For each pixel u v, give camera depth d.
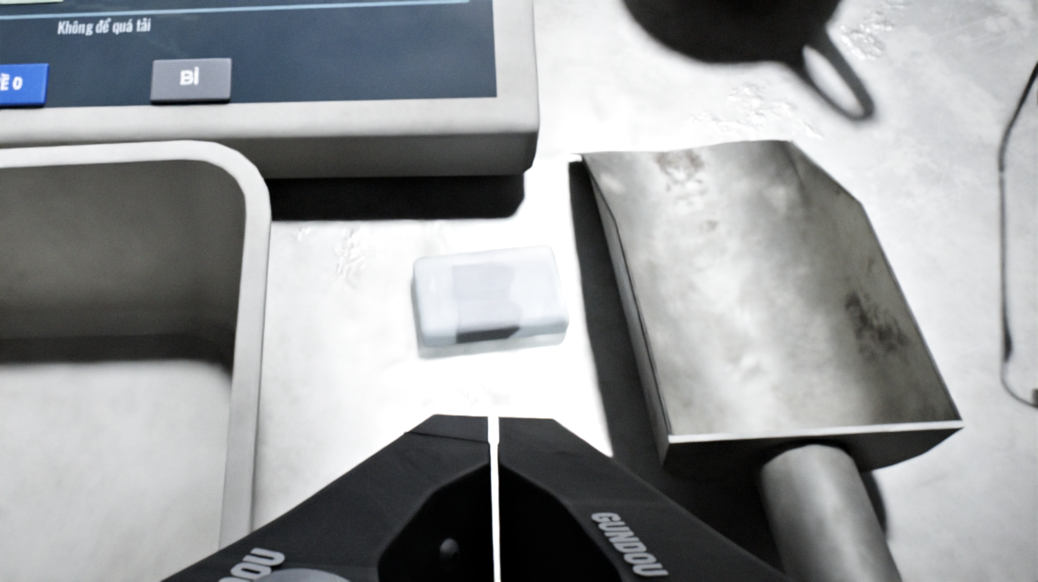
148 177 0.270
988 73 0.353
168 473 0.288
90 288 0.311
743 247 0.315
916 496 0.264
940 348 0.290
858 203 0.276
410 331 0.312
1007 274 0.302
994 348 0.288
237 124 0.324
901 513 0.262
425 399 0.297
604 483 0.114
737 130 0.349
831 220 0.291
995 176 0.325
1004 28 0.366
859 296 0.277
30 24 0.345
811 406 0.278
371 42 0.326
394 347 0.309
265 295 0.235
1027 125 0.337
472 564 0.119
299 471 0.287
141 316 0.319
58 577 0.272
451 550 0.114
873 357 0.269
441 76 0.319
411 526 0.105
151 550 0.274
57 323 0.322
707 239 0.320
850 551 0.220
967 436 0.273
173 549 0.273
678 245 0.320
